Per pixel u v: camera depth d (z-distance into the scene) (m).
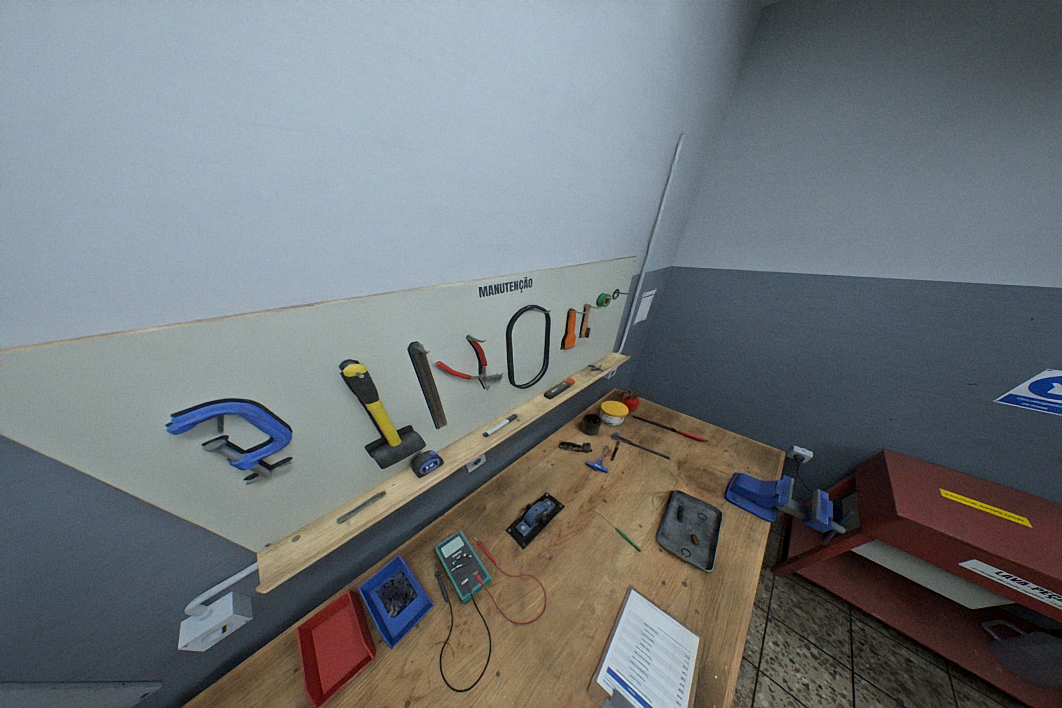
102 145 0.233
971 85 0.684
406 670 0.556
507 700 0.517
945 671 1.001
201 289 0.311
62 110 0.216
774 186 0.994
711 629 0.603
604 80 0.557
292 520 0.516
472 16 0.363
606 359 1.217
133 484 0.335
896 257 0.885
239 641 0.589
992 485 0.925
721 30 0.744
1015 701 0.935
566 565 0.725
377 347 0.470
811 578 1.174
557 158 0.568
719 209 1.129
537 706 0.510
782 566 1.240
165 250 0.281
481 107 0.423
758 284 1.159
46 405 0.264
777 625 1.127
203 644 0.477
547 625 0.615
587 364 1.153
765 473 0.984
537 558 0.742
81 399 0.277
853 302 0.997
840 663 1.026
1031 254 0.734
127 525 0.365
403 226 0.426
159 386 0.311
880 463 1.053
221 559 0.476
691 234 1.237
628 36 0.547
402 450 0.548
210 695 0.531
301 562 0.469
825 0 0.761
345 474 0.550
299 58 0.283
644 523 0.825
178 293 0.301
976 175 0.733
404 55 0.336
